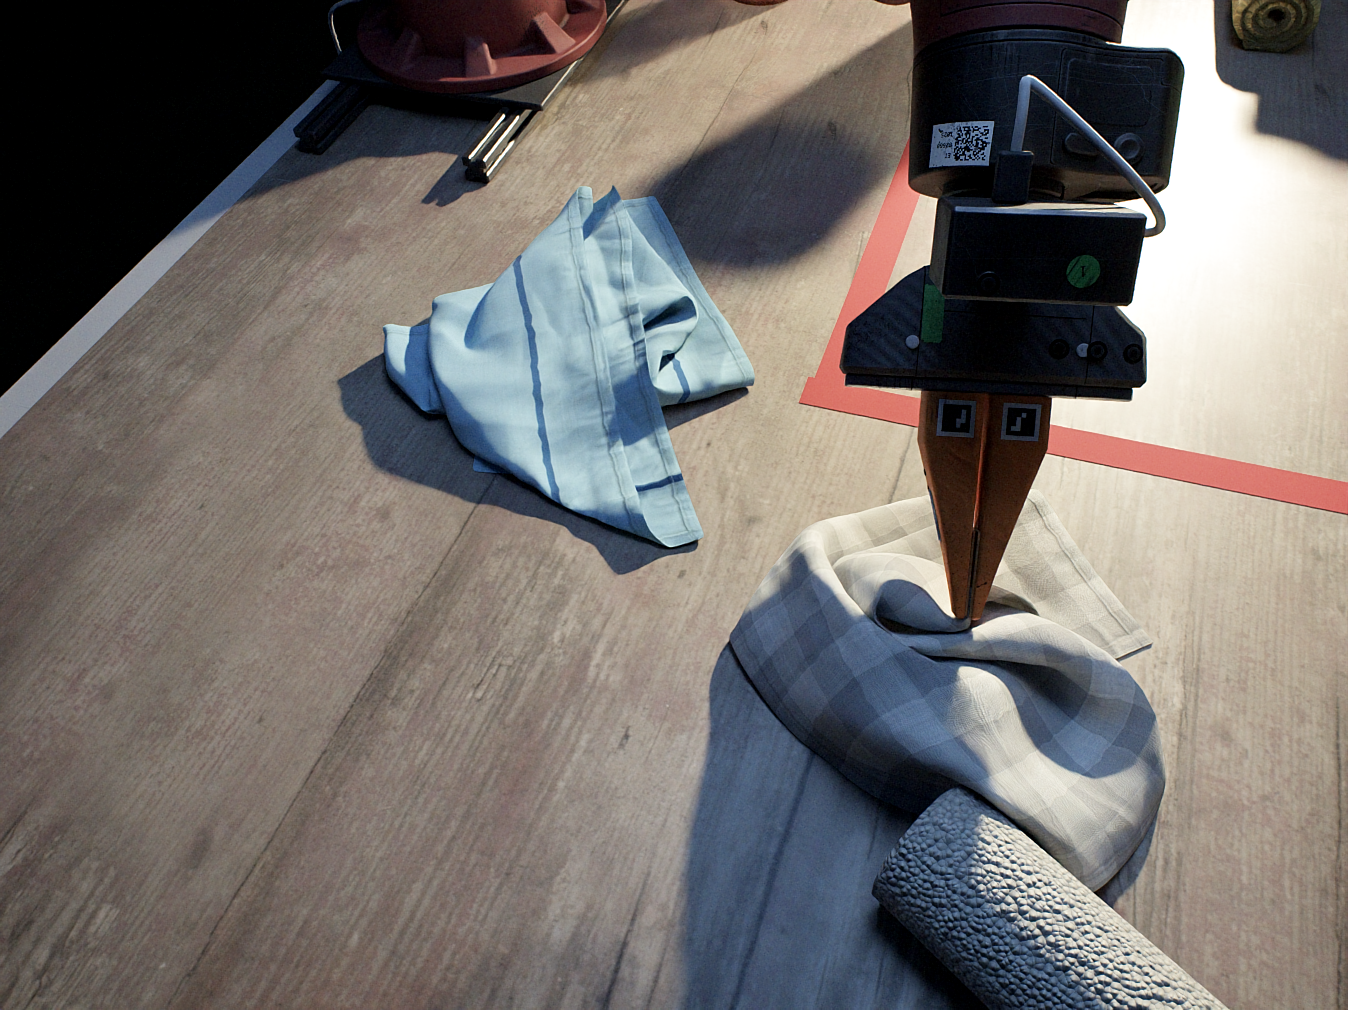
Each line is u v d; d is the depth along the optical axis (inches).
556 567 22.00
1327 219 27.59
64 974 17.39
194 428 25.19
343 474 23.98
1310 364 24.37
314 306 27.78
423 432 24.67
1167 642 20.05
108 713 20.43
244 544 22.87
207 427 25.19
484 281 28.02
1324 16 33.94
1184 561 21.18
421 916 17.64
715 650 20.52
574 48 32.65
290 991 17.01
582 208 28.61
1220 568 21.02
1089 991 14.41
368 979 17.06
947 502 17.67
